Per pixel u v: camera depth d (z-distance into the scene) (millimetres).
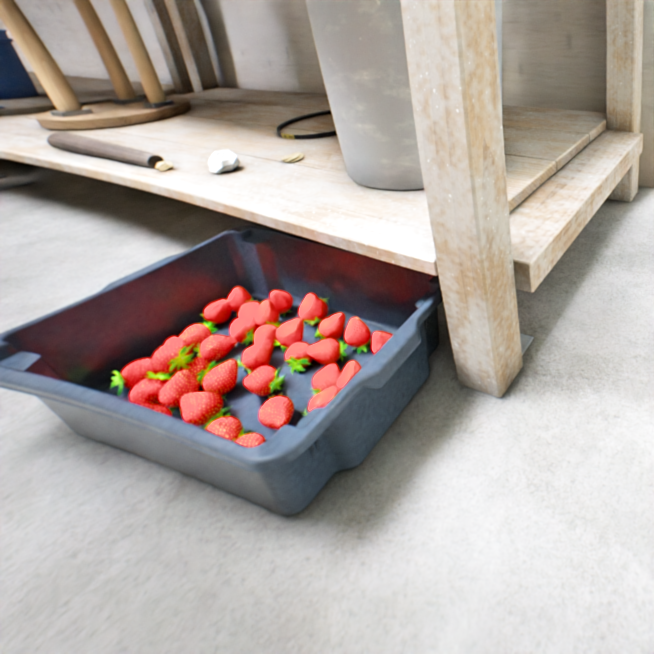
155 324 554
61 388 380
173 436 337
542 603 318
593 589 326
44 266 772
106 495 404
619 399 505
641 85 990
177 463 398
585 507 386
